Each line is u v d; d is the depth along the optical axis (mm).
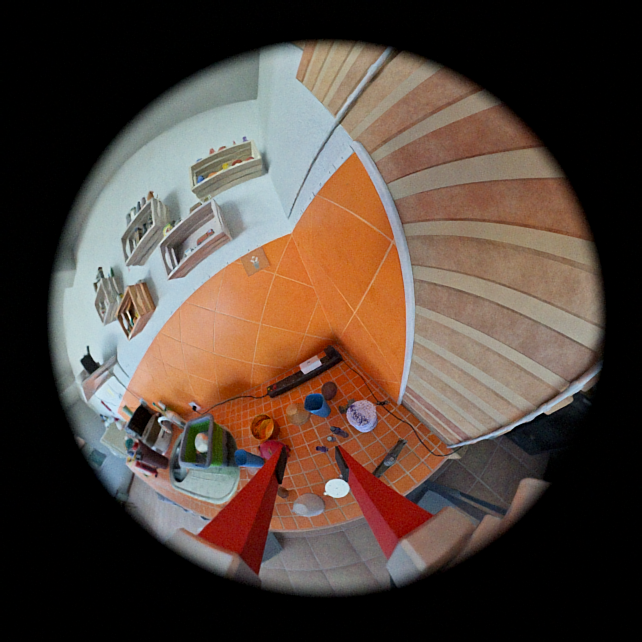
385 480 119
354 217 148
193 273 322
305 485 148
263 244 419
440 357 137
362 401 287
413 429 223
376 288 202
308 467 211
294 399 483
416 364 197
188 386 403
